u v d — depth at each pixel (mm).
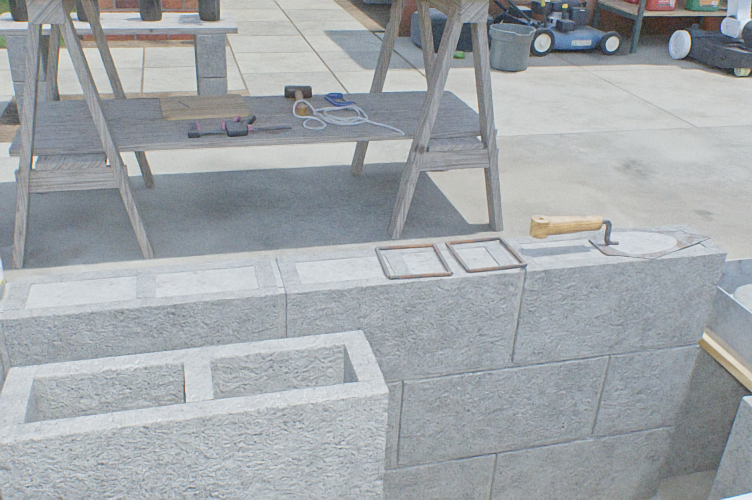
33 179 2244
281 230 2672
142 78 4367
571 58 5345
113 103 2711
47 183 2260
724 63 5094
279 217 2767
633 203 3035
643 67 5196
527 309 1269
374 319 1198
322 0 7034
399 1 2869
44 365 801
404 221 2623
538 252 1297
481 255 1278
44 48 3546
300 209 2839
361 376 809
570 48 5432
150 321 1097
